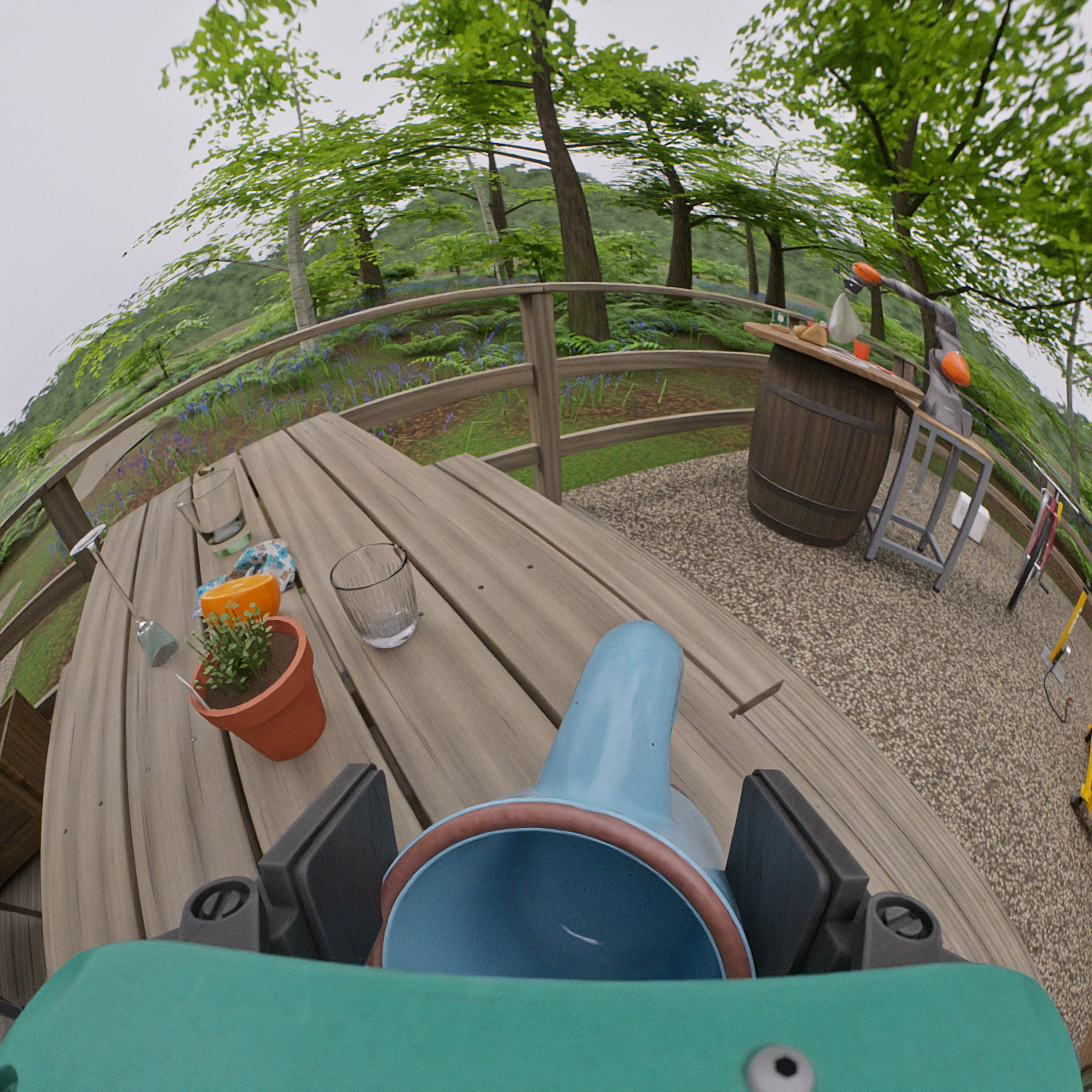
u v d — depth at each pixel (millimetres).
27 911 1085
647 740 88
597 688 91
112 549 825
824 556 1708
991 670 1363
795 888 68
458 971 134
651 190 3124
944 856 1051
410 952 114
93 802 445
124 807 442
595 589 964
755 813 87
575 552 1037
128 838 425
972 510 1167
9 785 1004
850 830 1132
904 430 2336
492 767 417
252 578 515
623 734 87
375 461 783
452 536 604
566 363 1420
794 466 1457
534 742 426
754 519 1854
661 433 1886
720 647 861
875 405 1066
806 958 66
